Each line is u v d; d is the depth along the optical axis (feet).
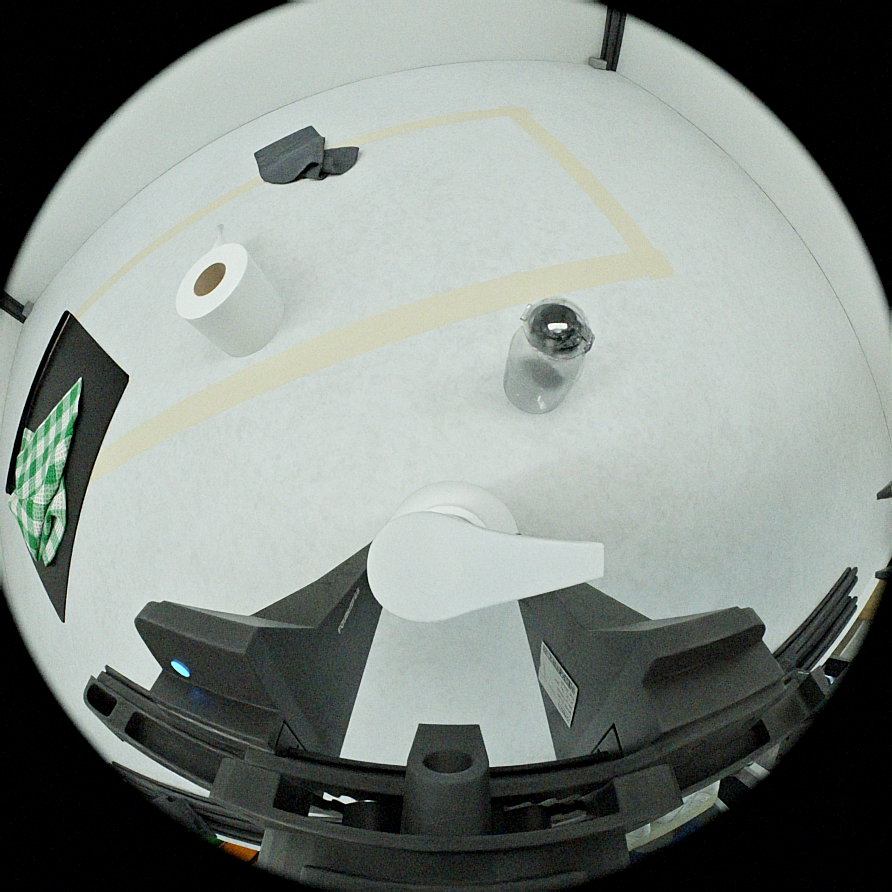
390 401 0.836
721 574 0.686
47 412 0.953
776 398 0.772
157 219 1.155
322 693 0.215
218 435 0.850
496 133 1.073
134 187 1.251
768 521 0.699
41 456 0.883
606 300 0.865
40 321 1.181
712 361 0.810
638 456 0.771
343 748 0.650
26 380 1.068
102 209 1.202
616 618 0.221
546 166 1.007
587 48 1.196
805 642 0.538
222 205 1.091
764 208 0.967
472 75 1.264
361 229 0.970
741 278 0.870
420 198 0.988
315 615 0.231
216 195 1.121
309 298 0.922
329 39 0.952
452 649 0.705
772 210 0.966
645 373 0.814
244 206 1.067
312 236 0.981
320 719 0.206
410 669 0.699
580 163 1.008
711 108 0.921
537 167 1.006
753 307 0.843
